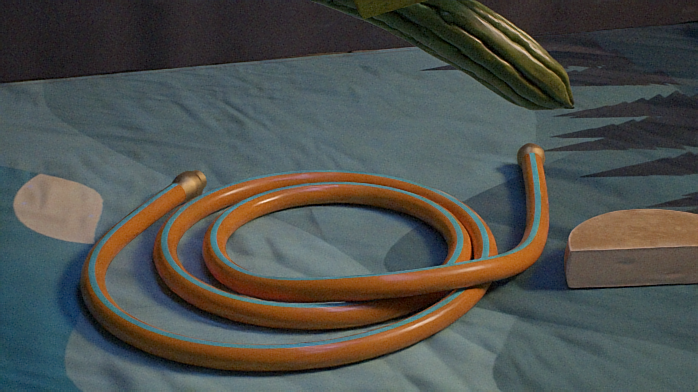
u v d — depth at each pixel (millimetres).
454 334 921
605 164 1171
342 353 878
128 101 1315
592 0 1480
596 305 954
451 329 927
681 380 867
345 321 920
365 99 1314
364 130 1244
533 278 990
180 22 1381
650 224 1000
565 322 933
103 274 975
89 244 1045
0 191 1133
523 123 1256
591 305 954
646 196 1113
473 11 702
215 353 875
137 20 1377
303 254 1027
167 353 885
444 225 1037
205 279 993
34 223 1079
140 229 1046
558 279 988
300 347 875
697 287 976
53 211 1098
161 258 989
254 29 1405
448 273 926
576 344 908
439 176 1152
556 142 1215
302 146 1212
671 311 945
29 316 948
